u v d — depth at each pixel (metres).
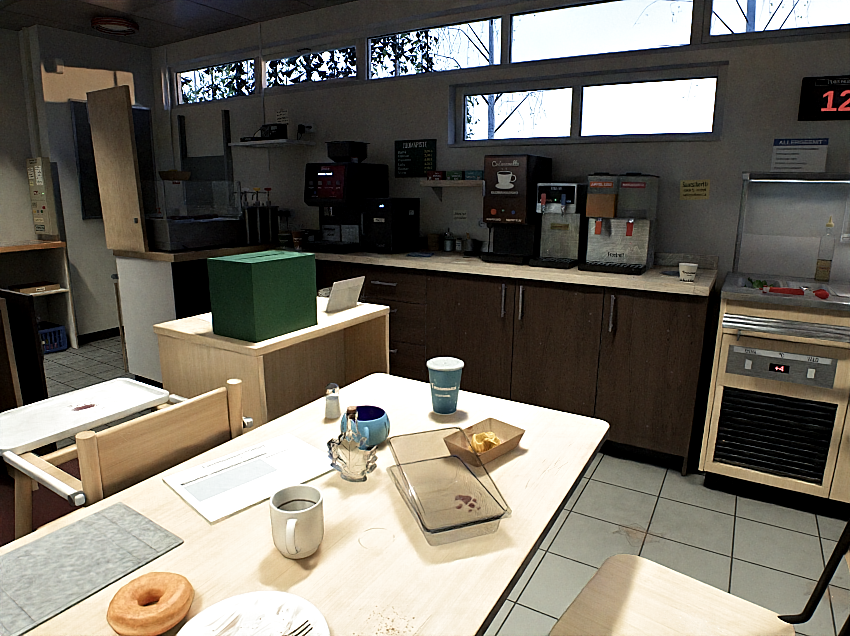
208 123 4.494
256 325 1.360
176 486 0.986
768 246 2.619
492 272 2.736
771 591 1.737
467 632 0.671
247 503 0.937
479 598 0.729
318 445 1.170
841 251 2.466
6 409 2.270
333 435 1.219
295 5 3.637
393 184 3.669
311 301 1.524
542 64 3.103
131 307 3.367
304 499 0.854
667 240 2.855
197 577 0.760
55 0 3.423
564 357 2.655
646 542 2.005
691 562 1.890
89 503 0.952
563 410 2.708
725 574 1.824
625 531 2.073
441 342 3.006
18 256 4.291
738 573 1.828
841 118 2.337
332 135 3.855
